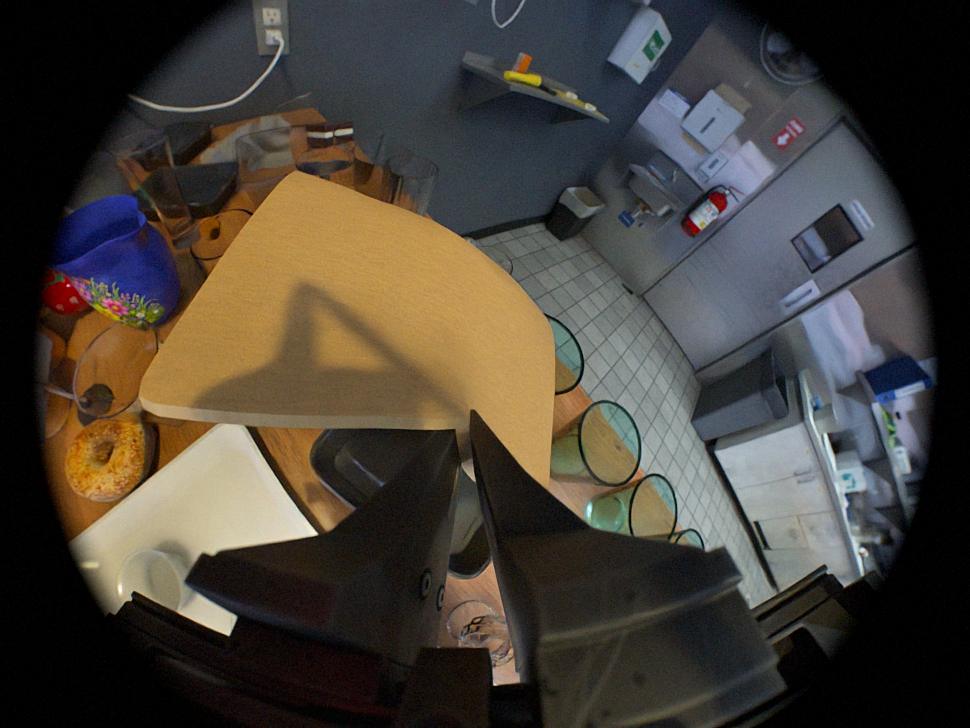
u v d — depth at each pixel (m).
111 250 0.098
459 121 0.811
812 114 0.611
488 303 0.160
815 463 1.040
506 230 1.888
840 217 1.963
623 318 1.986
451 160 0.990
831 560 1.010
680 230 1.650
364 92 0.508
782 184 0.953
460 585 0.214
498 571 0.059
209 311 0.057
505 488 0.058
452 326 0.135
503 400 0.151
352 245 0.115
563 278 1.899
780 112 0.721
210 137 0.295
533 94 0.607
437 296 0.135
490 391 0.143
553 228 2.066
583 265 2.076
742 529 1.666
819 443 0.988
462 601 0.207
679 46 0.783
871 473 0.981
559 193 1.842
